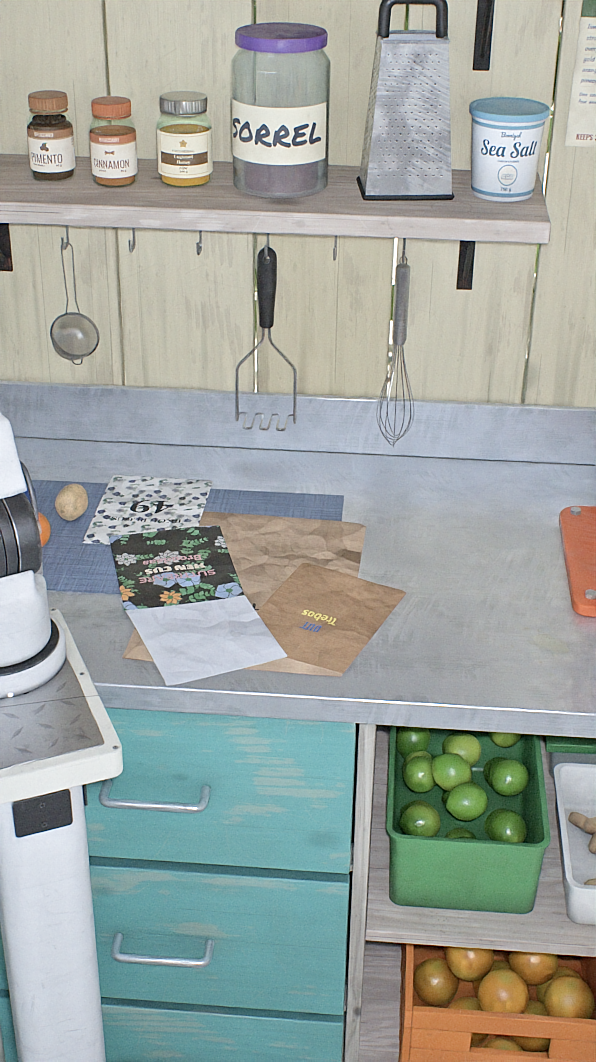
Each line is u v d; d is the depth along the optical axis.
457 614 1.714
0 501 1.321
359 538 1.868
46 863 1.336
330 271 1.973
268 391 2.075
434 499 1.968
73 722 1.326
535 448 2.058
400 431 2.003
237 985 1.840
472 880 1.807
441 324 1.999
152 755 1.655
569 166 1.871
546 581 1.783
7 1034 1.928
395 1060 2.091
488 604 1.735
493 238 1.697
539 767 1.896
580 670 1.615
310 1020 1.865
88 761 1.283
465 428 2.052
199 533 1.867
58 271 2.010
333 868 1.720
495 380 2.035
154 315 2.029
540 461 2.068
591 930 1.814
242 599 1.729
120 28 1.830
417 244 1.943
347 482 2.010
